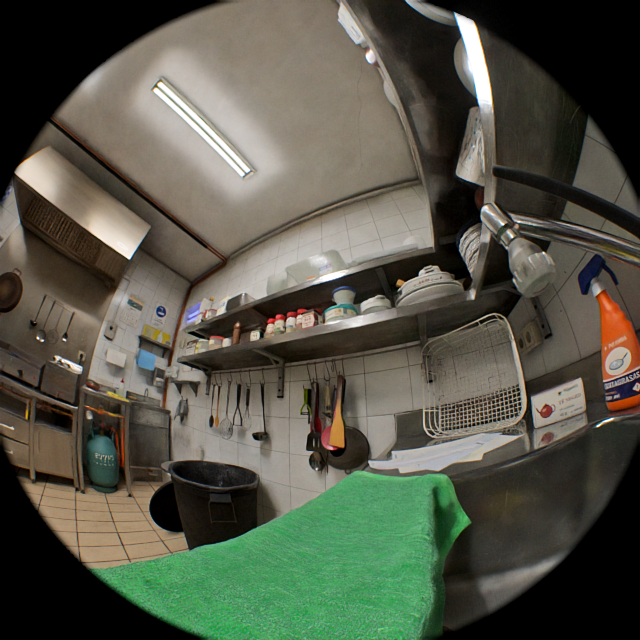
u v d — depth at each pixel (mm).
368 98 673
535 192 184
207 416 1273
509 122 93
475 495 149
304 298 1081
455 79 128
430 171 420
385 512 127
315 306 1157
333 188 1420
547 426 180
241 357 1181
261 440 912
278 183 1355
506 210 107
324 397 894
